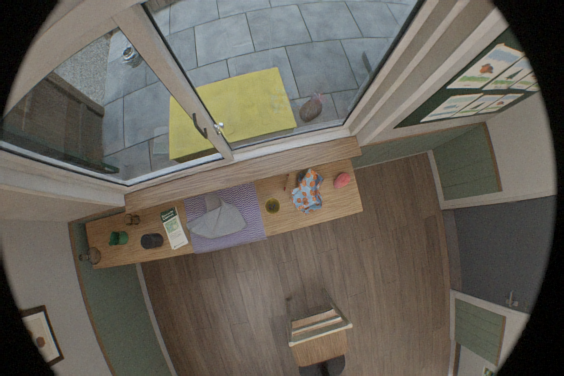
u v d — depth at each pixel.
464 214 1.812
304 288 2.143
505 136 1.146
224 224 1.399
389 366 2.035
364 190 2.228
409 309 2.103
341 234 2.189
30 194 0.589
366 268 2.155
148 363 1.668
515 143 1.056
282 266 2.165
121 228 1.408
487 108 0.960
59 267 1.077
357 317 2.107
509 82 0.600
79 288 1.216
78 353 0.945
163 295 2.135
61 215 1.042
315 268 2.161
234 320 2.113
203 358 2.067
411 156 2.259
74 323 1.036
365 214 2.205
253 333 2.099
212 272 2.161
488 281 1.474
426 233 2.180
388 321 2.095
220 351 2.078
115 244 1.302
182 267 2.165
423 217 2.197
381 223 2.196
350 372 2.040
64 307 1.001
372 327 2.092
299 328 1.486
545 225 0.825
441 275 2.132
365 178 2.239
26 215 0.787
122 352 1.399
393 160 2.255
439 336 2.054
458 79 0.584
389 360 2.044
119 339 1.437
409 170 2.245
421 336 2.064
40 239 0.959
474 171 1.585
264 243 2.186
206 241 1.398
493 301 1.376
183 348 2.077
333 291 2.137
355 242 2.181
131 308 1.771
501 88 0.668
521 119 0.943
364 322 2.100
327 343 1.655
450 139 1.790
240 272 2.161
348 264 2.161
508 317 1.138
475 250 1.675
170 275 2.157
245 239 1.397
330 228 2.196
